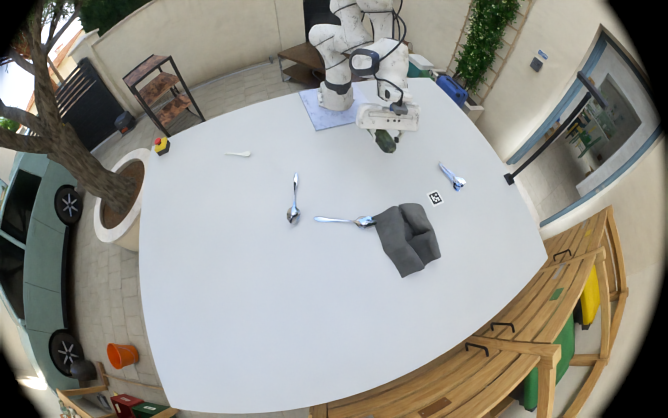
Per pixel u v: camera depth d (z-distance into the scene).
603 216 0.395
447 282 0.565
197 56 2.232
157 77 1.672
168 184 0.757
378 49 0.433
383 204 0.691
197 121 2.193
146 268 0.596
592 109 1.808
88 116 1.717
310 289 0.580
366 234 0.648
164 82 1.555
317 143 0.811
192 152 0.826
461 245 0.615
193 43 2.010
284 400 0.423
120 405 0.589
